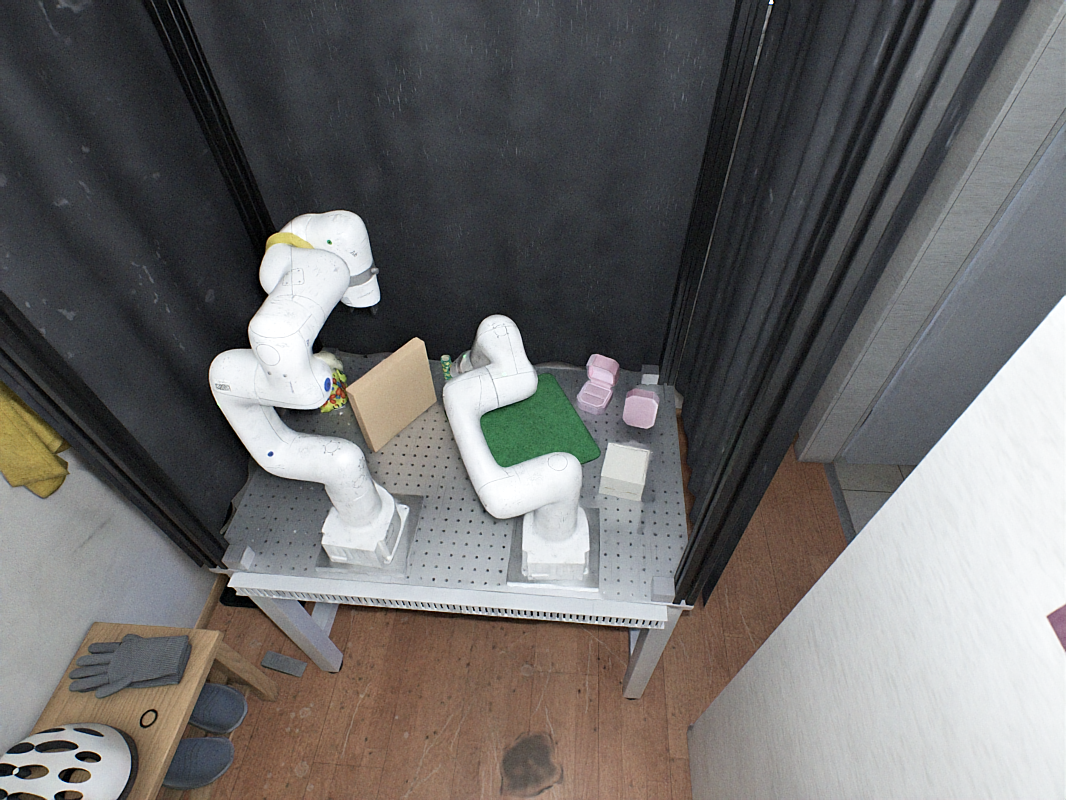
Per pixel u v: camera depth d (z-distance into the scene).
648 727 1.597
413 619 1.796
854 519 2.016
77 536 1.309
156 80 0.952
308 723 1.608
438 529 1.184
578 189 1.126
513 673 1.691
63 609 1.281
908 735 0.571
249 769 1.537
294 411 1.394
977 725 0.479
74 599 1.309
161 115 0.958
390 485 1.255
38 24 0.747
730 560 1.919
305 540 1.170
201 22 0.954
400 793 1.500
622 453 1.223
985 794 0.467
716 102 0.952
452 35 0.935
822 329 0.551
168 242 1.006
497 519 1.198
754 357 0.837
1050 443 0.420
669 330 1.303
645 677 1.469
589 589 1.087
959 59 0.373
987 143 1.255
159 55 0.958
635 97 0.986
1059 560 0.408
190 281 1.067
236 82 1.026
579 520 1.092
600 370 1.405
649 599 1.085
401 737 1.584
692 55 0.927
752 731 1.019
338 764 1.543
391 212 1.194
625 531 1.178
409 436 1.346
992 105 1.229
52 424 0.792
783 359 0.585
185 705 1.231
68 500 1.281
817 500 2.067
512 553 1.131
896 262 1.568
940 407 1.903
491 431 1.348
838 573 0.731
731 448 0.744
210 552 1.072
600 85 0.973
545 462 0.930
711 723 1.287
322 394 0.818
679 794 1.495
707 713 1.324
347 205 1.195
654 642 1.270
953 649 0.512
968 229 1.412
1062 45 1.108
